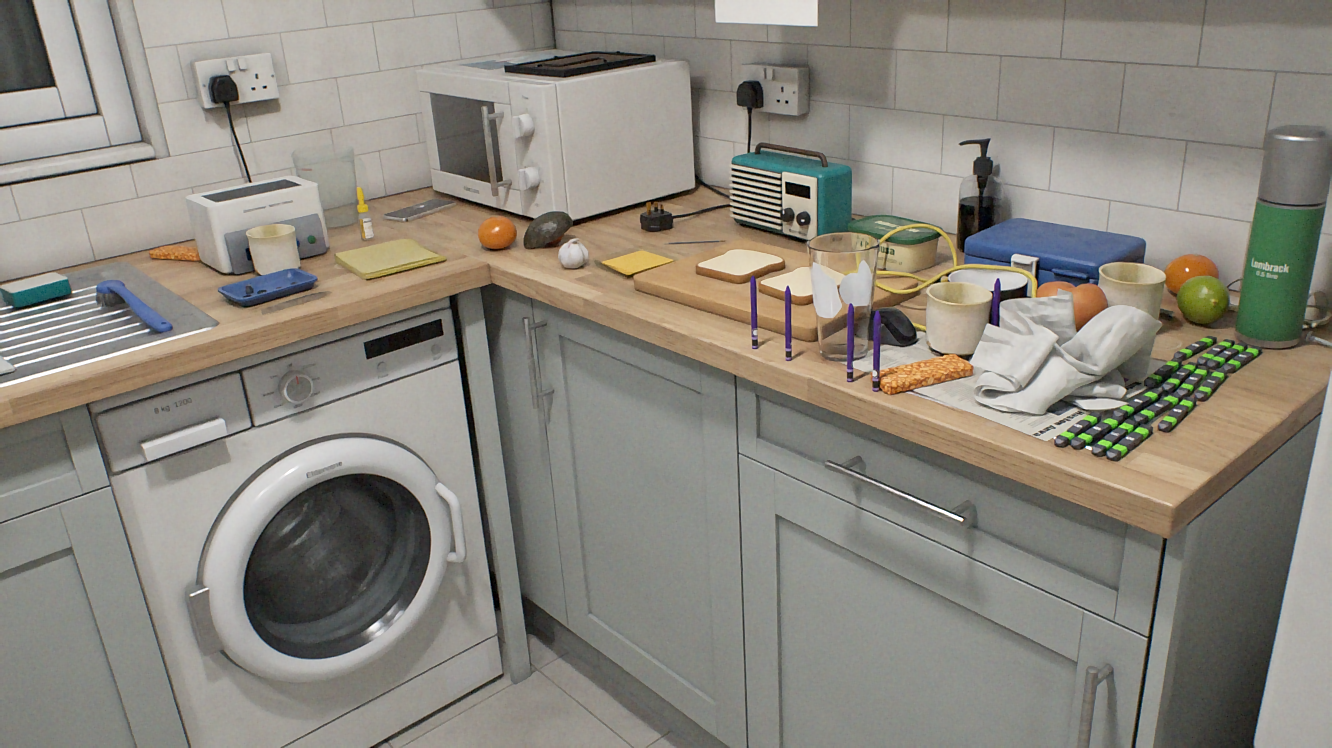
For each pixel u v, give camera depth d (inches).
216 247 71.05
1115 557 42.98
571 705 82.75
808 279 59.86
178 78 77.73
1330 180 47.65
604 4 91.22
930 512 47.22
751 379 54.08
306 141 85.26
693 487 64.15
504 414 79.51
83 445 58.61
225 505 66.55
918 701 54.55
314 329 64.16
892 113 71.72
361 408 70.81
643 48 89.08
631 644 75.49
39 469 57.73
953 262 65.48
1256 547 46.25
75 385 56.05
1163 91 57.67
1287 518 48.25
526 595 86.12
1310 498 34.35
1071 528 44.18
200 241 73.37
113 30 76.22
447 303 73.00
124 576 62.04
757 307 57.58
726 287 60.97
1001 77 64.77
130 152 76.56
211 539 66.59
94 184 75.90
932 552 50.23
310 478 67.59
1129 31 58.09
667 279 62.96
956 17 65.88
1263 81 53.75
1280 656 36.71
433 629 79.80
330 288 68.04
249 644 67.82
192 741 69.03
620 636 76.40
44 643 60.33
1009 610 47.68
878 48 71.01
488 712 82.57
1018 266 57.46
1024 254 57.52
